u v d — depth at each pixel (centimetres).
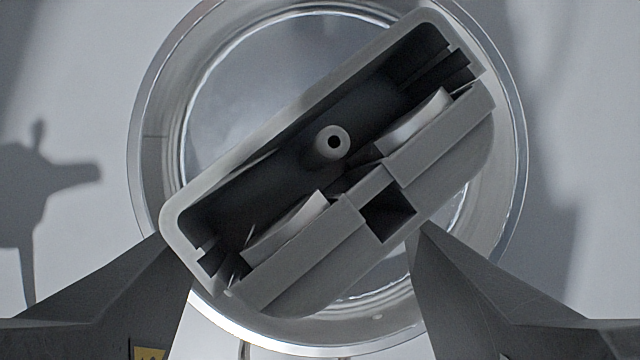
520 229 30.9
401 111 12.0
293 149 11.5
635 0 29.5
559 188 30.7
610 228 31.0
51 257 30.5
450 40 8.6
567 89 30.0
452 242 10.4
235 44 29.0
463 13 23.6
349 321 28.5
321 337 26.3
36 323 6.2
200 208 10.2
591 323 6.2
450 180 8.5
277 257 7.7
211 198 10.0
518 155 24.3
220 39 28.3
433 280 10.4
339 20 29.0
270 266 7.7
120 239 30.4
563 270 31.3
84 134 29.7
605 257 31.2
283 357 31.5
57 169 29.9
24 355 5.3
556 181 30.6
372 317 28.2
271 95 29.4
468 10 29.4
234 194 11.3
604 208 30.9
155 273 9.3
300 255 7.8
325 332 27.0
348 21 29.0
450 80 9.5
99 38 29.1
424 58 9.8
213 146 29.7
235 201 11.3
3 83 29.2
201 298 24.8
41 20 28.9
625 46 29.8
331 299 8.1
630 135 30.4
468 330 8.7
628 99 30.2
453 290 9.4
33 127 29.6
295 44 29.1
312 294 8.0
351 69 8.2
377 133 11.9
